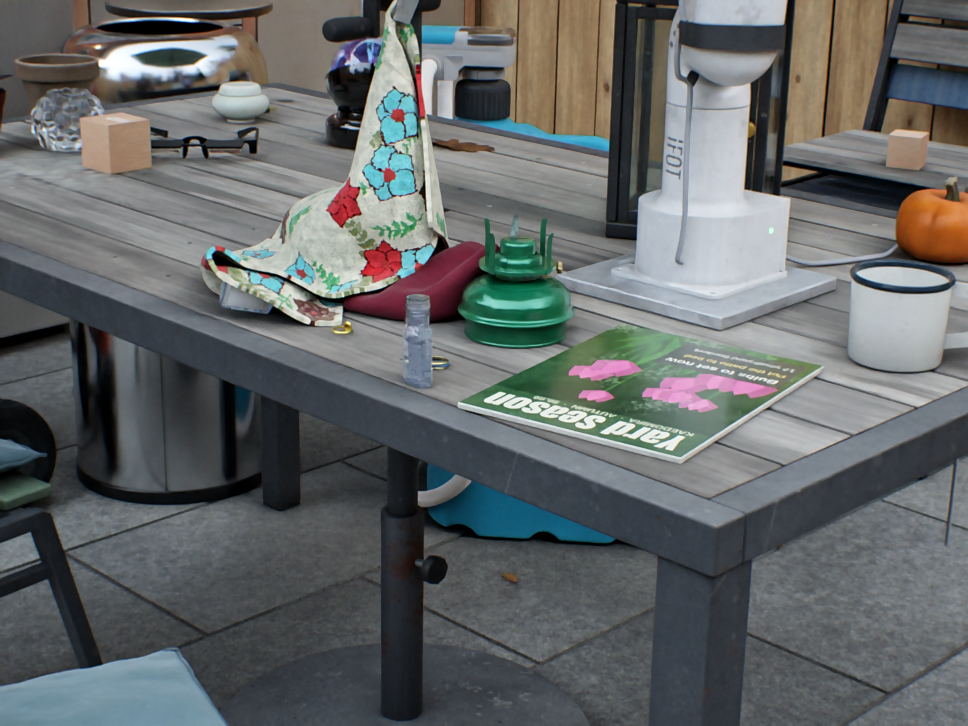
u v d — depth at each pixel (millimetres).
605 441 1290
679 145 1629
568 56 4453
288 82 4188
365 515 2982
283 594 2686
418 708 2183
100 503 3008
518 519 2875
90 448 3037
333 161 2244
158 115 2527
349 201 1601
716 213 1630
